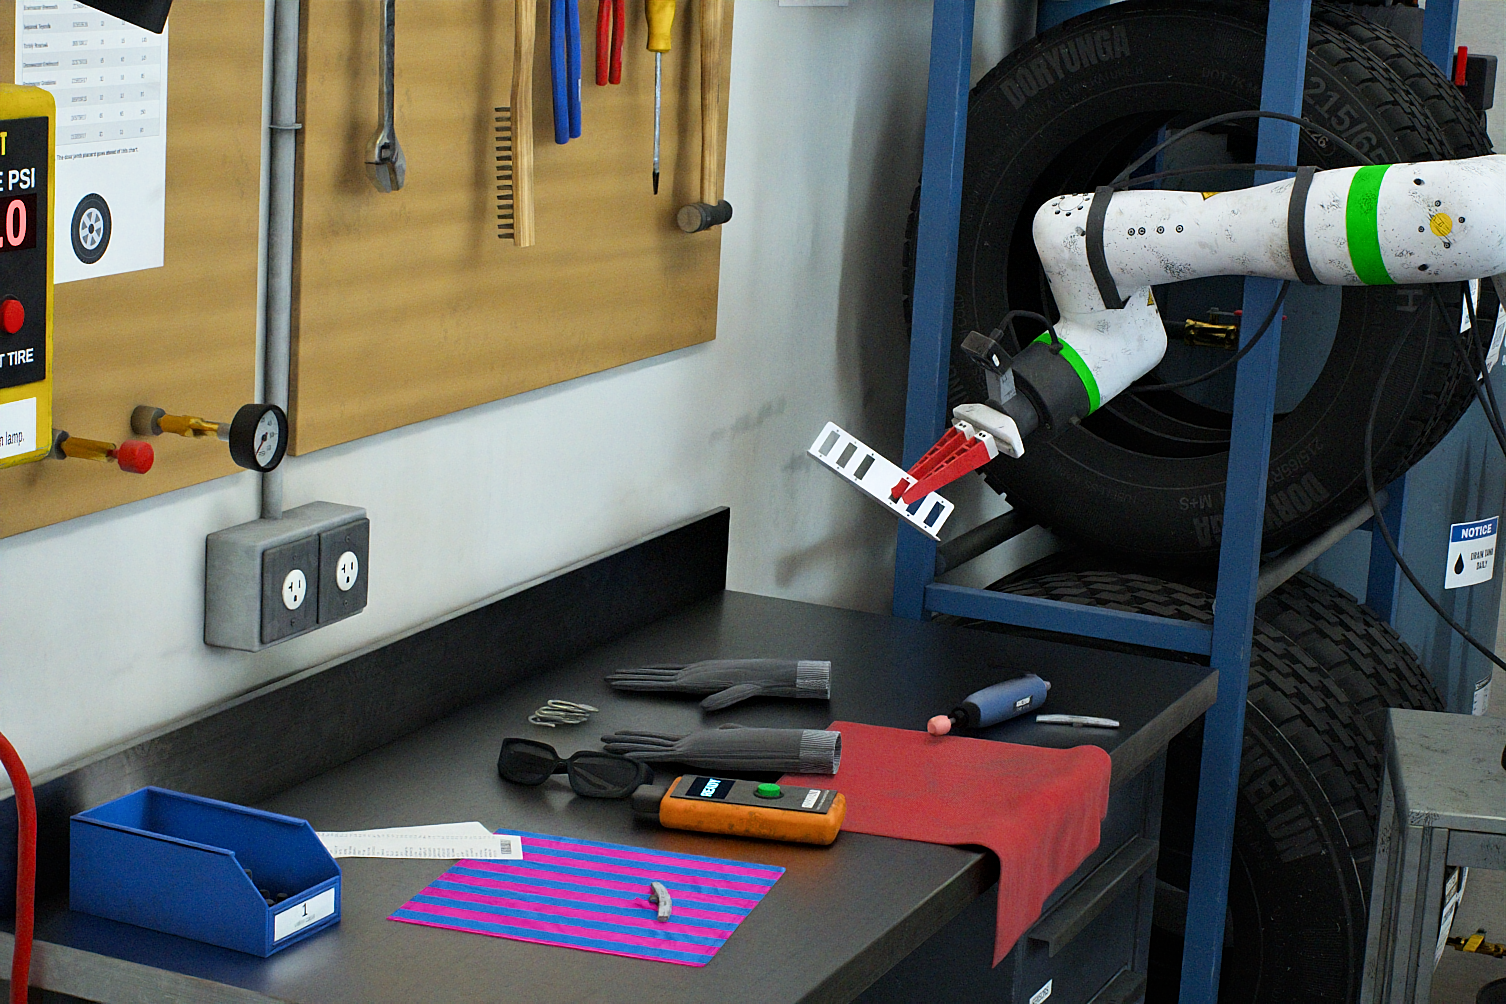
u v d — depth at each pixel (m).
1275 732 3.546
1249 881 3.596
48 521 2.434
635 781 2.819
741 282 3.649
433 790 2.807
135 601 2.582
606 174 3.255
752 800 2.728
